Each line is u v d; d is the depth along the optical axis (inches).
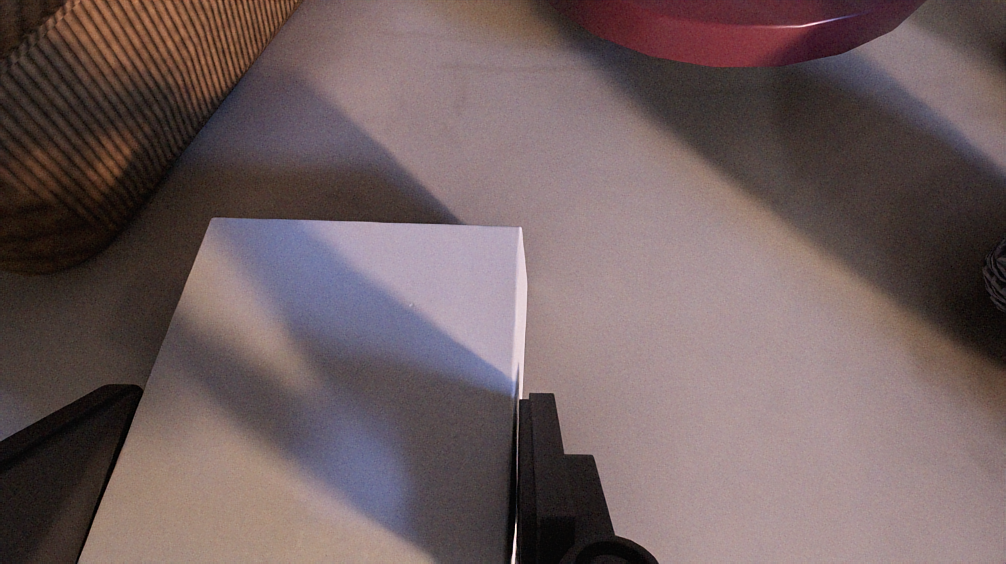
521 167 6.20
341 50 7.31
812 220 5.62
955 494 4.38
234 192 6.32
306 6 7.79
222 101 6.90
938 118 6.10
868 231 5.51
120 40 5.22
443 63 7.06
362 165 6.37
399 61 7.14
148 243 6.07
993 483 4.39
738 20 4.72
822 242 5.49
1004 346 4.89
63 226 5.35
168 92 5.97
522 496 2.86
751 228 5.62
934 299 5.14
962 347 4.91
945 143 5.94
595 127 6.39
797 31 4.70
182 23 5.83
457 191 6.10
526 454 3.27
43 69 4.64
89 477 3.59
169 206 6.29
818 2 4.74
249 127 6.78
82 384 5.35
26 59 4.49
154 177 6.20
